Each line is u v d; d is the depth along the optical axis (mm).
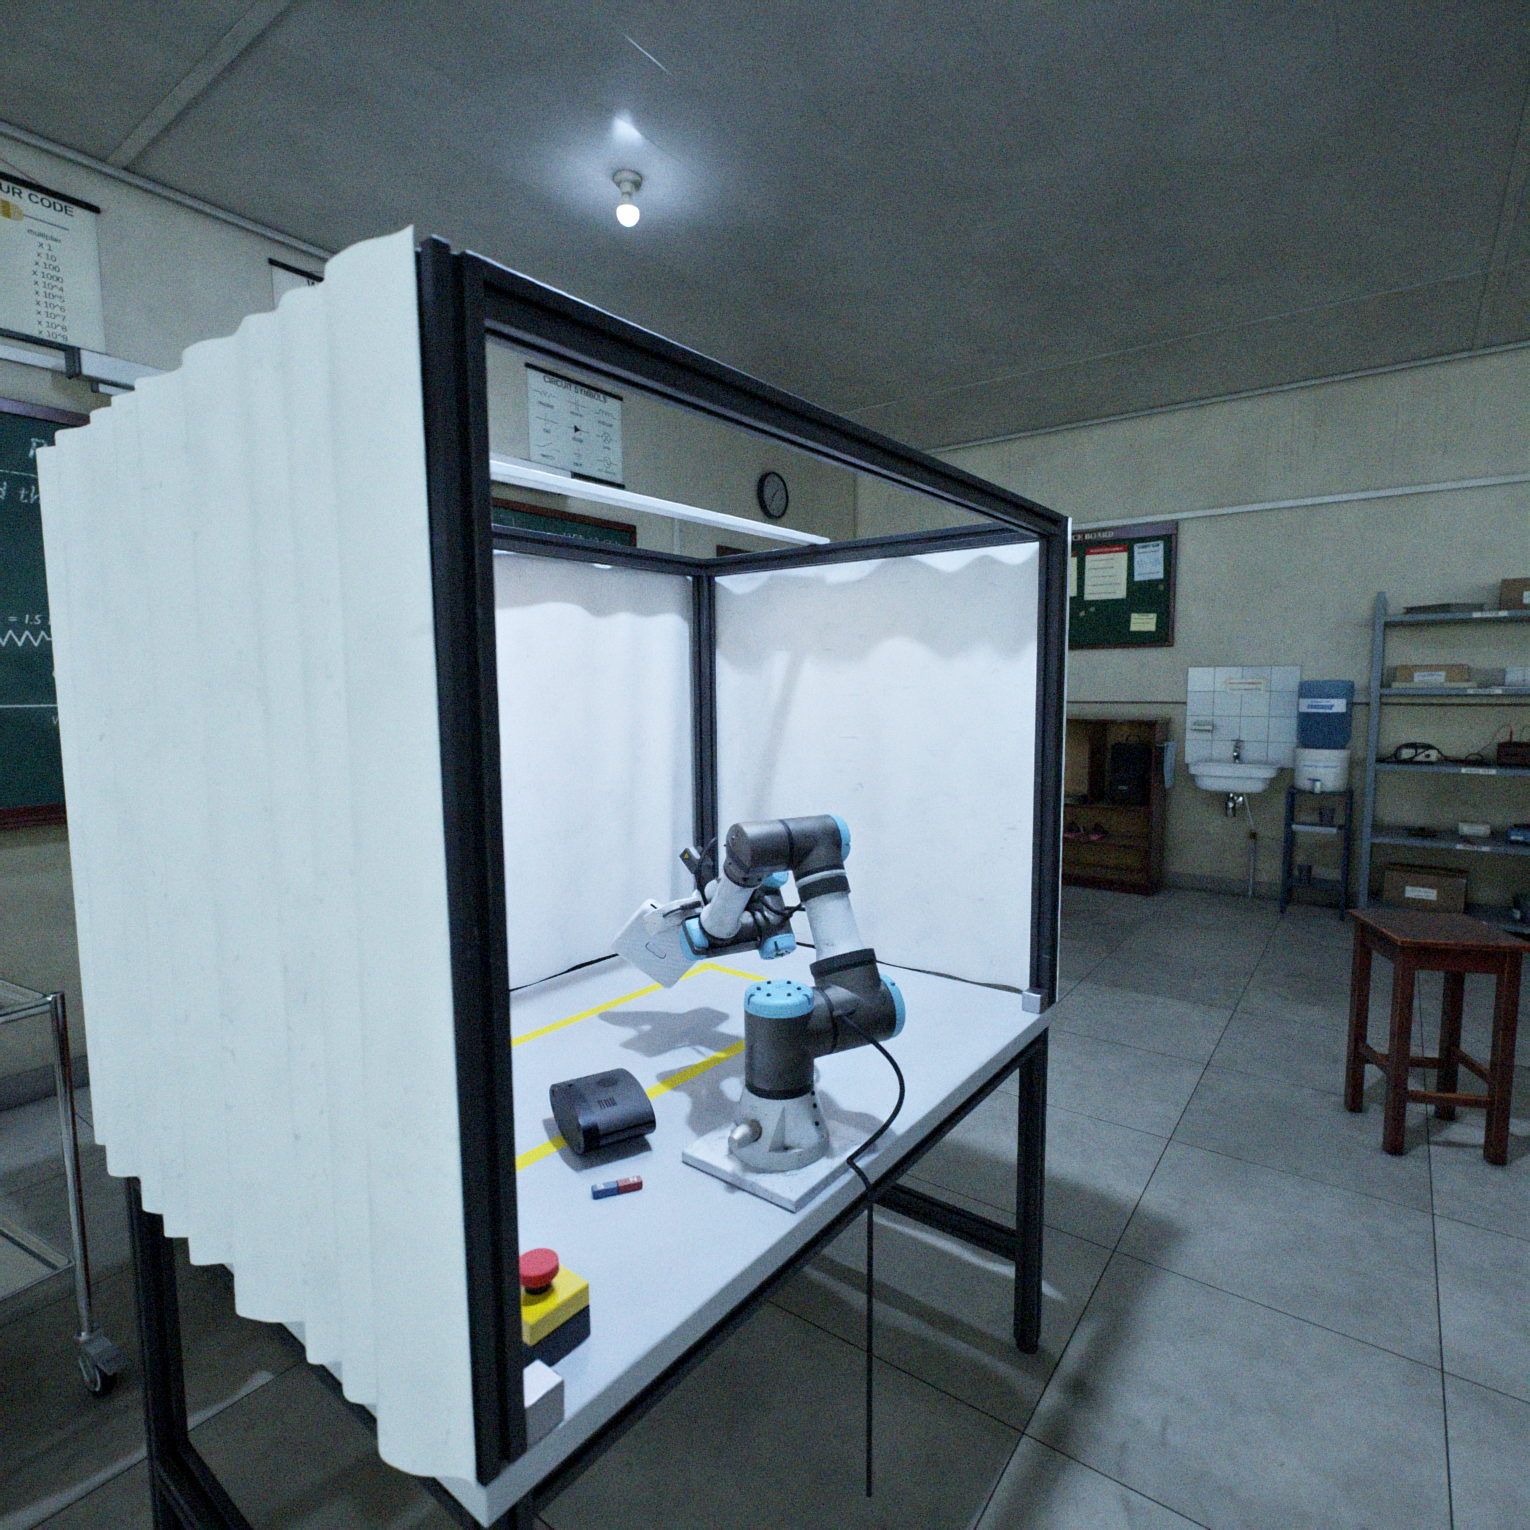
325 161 2762
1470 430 4460
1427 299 3823
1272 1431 1508
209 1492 1172
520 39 2247
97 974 1057
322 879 693
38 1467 1455
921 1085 1308
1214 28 2226
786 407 884
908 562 1774
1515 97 2498
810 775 1981
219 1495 1167
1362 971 2577
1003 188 2940
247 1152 816
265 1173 814
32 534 2659
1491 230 3238
